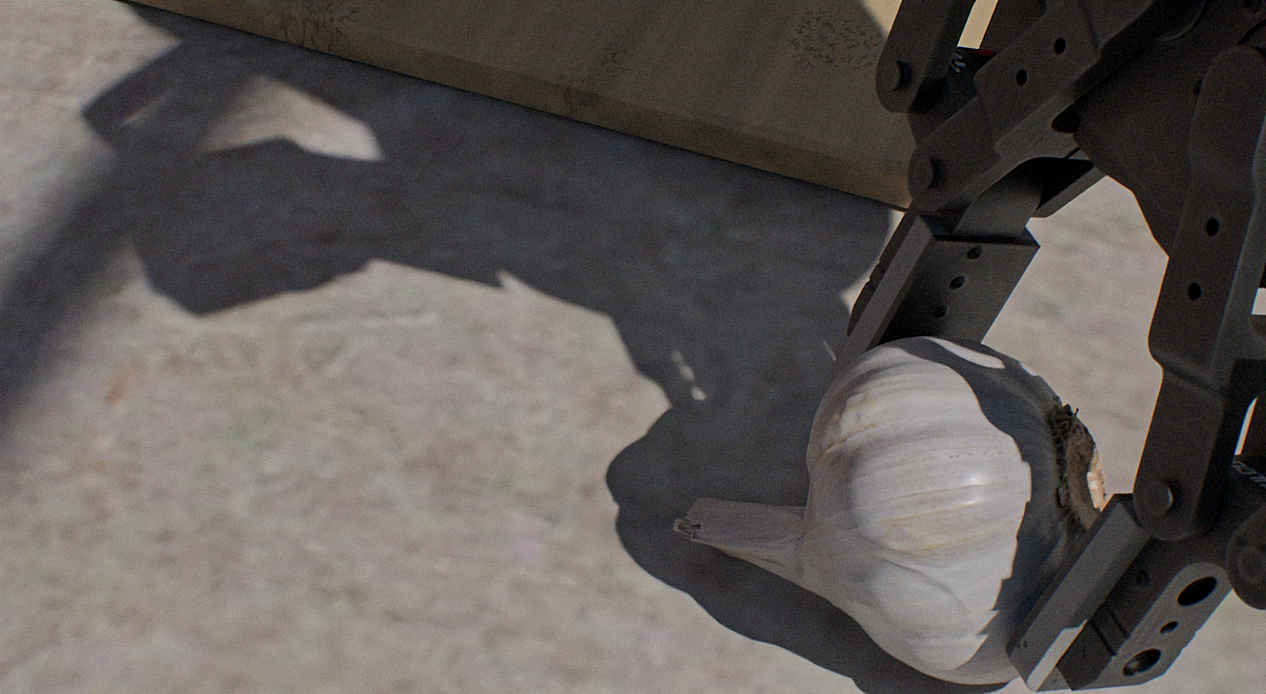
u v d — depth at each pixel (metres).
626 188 0.423
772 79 0.422
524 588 0.363
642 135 0.429
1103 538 0.296
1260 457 0.291
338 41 0.448
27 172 0.439
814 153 0.410
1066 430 0.320
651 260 0.410
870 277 0.352
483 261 0.413
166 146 0.441
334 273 0.414
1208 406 0.277
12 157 0.443
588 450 0.381
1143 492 0.286
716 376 0.390
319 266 0.416
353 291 0.411
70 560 0.375
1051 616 0.305
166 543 0.375
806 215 0.414
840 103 0.416
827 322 0.396
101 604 0.368
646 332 0.398
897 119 0.412
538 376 0.393
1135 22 0.281
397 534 0.373
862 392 0.316
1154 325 0.280
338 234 0.421
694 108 0.418
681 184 0.423
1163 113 0.287
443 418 0.389
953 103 0.333
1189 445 0.280
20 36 0.468
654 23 0.435
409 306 0.407
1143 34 0.285
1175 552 0.289
